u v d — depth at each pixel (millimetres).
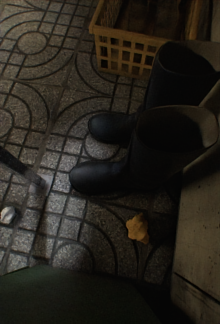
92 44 839
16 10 902
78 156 676
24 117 724
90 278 499
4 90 762
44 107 738
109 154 678
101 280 501
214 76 333
